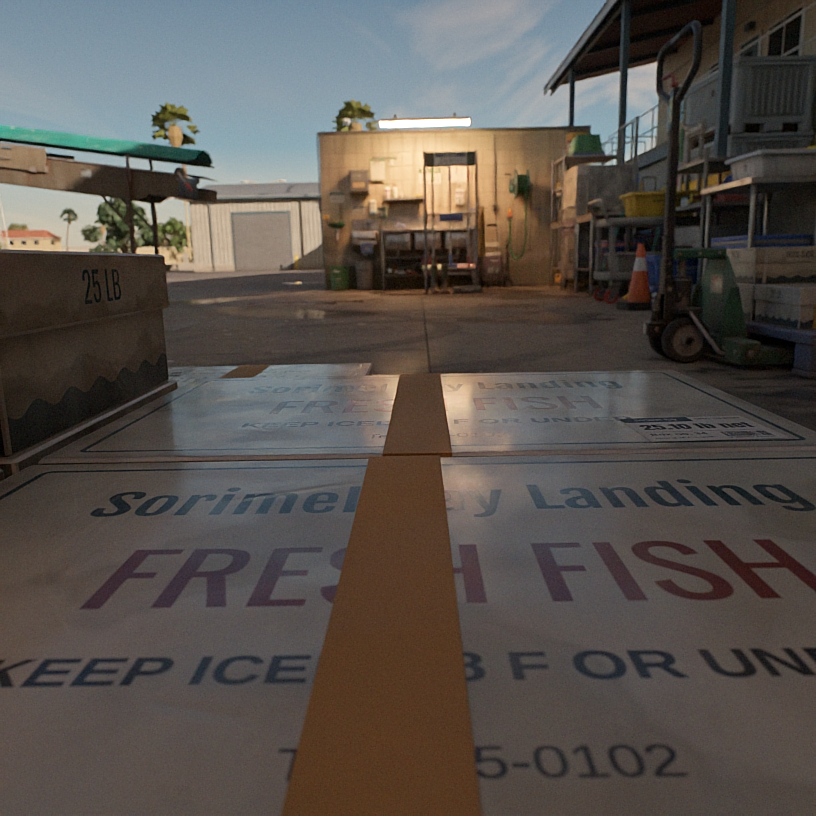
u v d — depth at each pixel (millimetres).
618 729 200
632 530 344
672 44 2671
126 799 177
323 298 8544
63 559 325
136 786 182
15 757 194
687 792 176
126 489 426
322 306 6968
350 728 202
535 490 407
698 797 174
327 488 419
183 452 507
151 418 624
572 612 266
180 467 469
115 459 497
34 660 242
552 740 196
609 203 8333
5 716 212
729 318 2664
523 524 355
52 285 557
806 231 4825
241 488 422
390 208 10942
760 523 349
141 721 208
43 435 550
